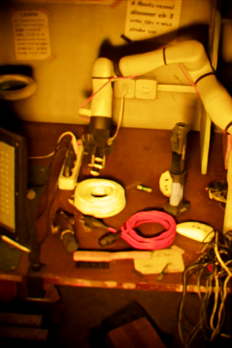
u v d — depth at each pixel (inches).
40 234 75.03
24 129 98.20
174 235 77.01
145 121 101.70
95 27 93.90
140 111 100.82
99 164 80.08
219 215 81.93
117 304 111.40
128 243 75.13
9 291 85.57
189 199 84.72
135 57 81.20
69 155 85.48
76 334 103.78
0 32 93.73
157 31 94.46
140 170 90.30
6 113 100.30
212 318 71.06
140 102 100.06
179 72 97.80
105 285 69.10
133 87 96.88
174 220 80.15
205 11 93.25
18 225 61.88
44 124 100.26
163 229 78.24
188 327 107.77
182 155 76.77
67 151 92.98
